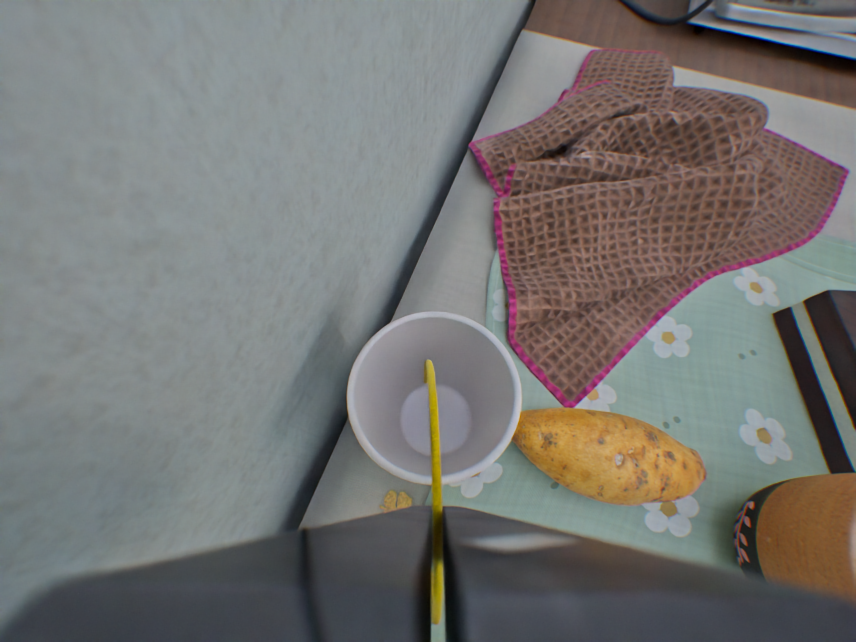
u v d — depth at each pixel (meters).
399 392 0.232
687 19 0.404
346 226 0.171
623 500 0.197
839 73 0.407
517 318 0.257
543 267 0.283
